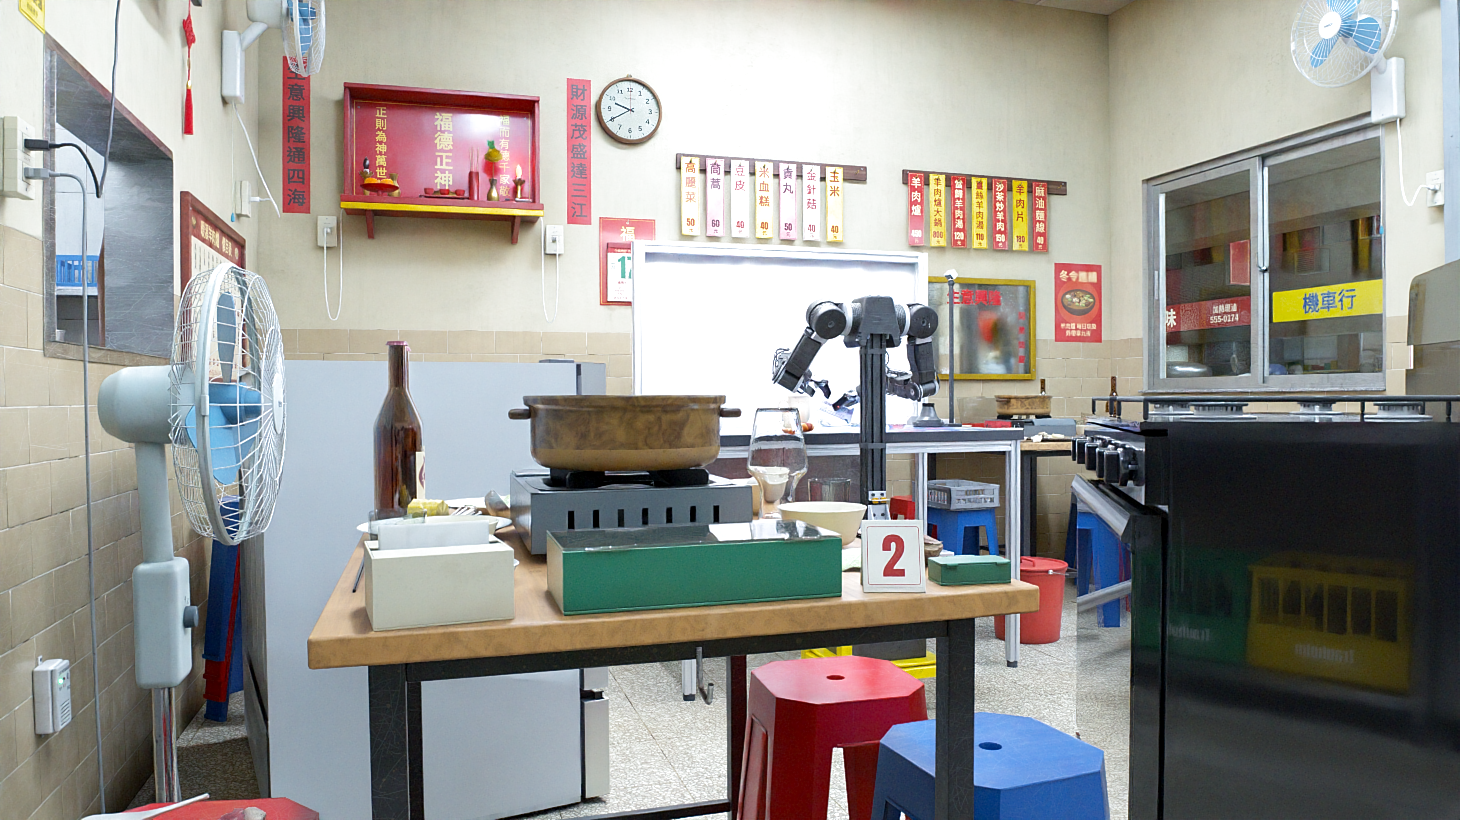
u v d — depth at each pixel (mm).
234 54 3314
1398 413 1386
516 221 4154
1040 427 4397
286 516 1915
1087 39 5222
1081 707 1932
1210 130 4574
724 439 3035
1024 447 4020
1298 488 1261
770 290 3853
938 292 4965
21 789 1638
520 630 855
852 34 4816
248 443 1653
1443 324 1742
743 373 3828
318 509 1945
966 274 5024
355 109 4134
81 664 1947
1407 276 3629
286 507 1915
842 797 2285
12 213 1643
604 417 1188
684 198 4542
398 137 4188
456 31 4261
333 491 1958
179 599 1471
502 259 4338
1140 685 1321
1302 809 1266
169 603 1456
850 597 961
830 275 3922
